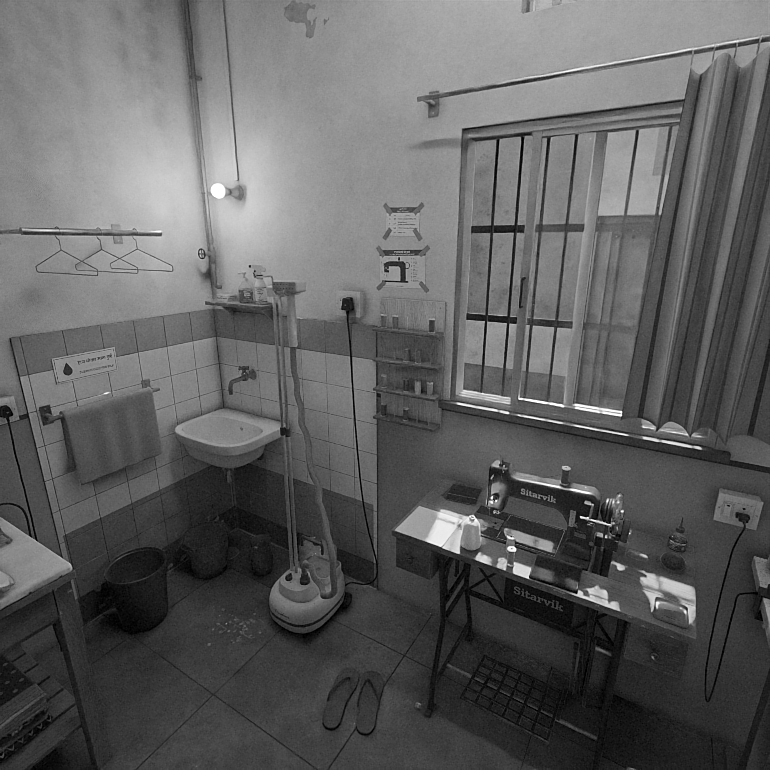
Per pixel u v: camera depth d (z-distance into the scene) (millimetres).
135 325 2175
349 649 2068
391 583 2355
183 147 2250
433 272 1815
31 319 1822
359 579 2461
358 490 2304
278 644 2095
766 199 1212
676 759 1626
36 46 1704
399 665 1989
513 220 3274
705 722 1697
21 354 1805
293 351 1802
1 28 1613
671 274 1370
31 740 1510
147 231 1865
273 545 2779
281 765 1610
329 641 2110
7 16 1622
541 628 1961
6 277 1734
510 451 1833
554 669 1969
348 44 1764
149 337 2243
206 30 2097
